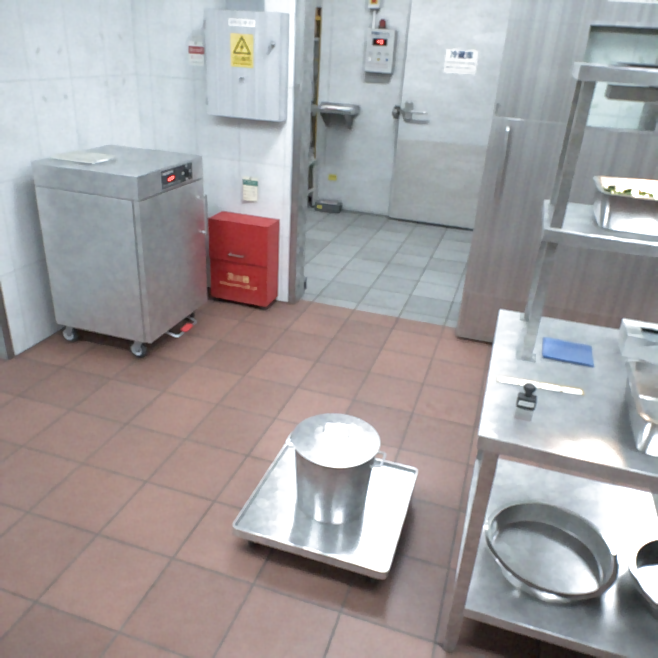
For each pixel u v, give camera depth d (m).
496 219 3.332
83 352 3.268
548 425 1.464
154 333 3.152
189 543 2.098
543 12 2.873
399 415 2.893
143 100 3.779
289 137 3.581
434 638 1.818
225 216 3.798
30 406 2.784
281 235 3.860
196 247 3.409
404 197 5.948
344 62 5.692
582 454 1.366
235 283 3.879
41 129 3.076
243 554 2.068
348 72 5.717
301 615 1.863
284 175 3.688
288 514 2.091
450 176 5.729
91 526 2.143
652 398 1.602
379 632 1.825
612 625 1.662
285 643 1.774
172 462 2.484
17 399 2.829
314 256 4.917
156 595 1.898
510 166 3.198
